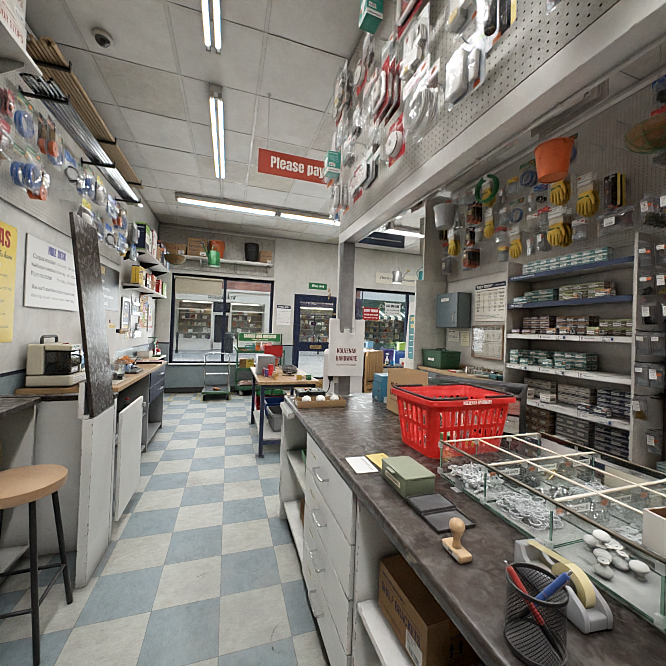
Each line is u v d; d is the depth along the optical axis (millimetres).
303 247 7005
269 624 1433
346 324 2299
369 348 7414
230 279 6626
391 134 1413
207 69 2437
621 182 2365
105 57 2357
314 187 4391
